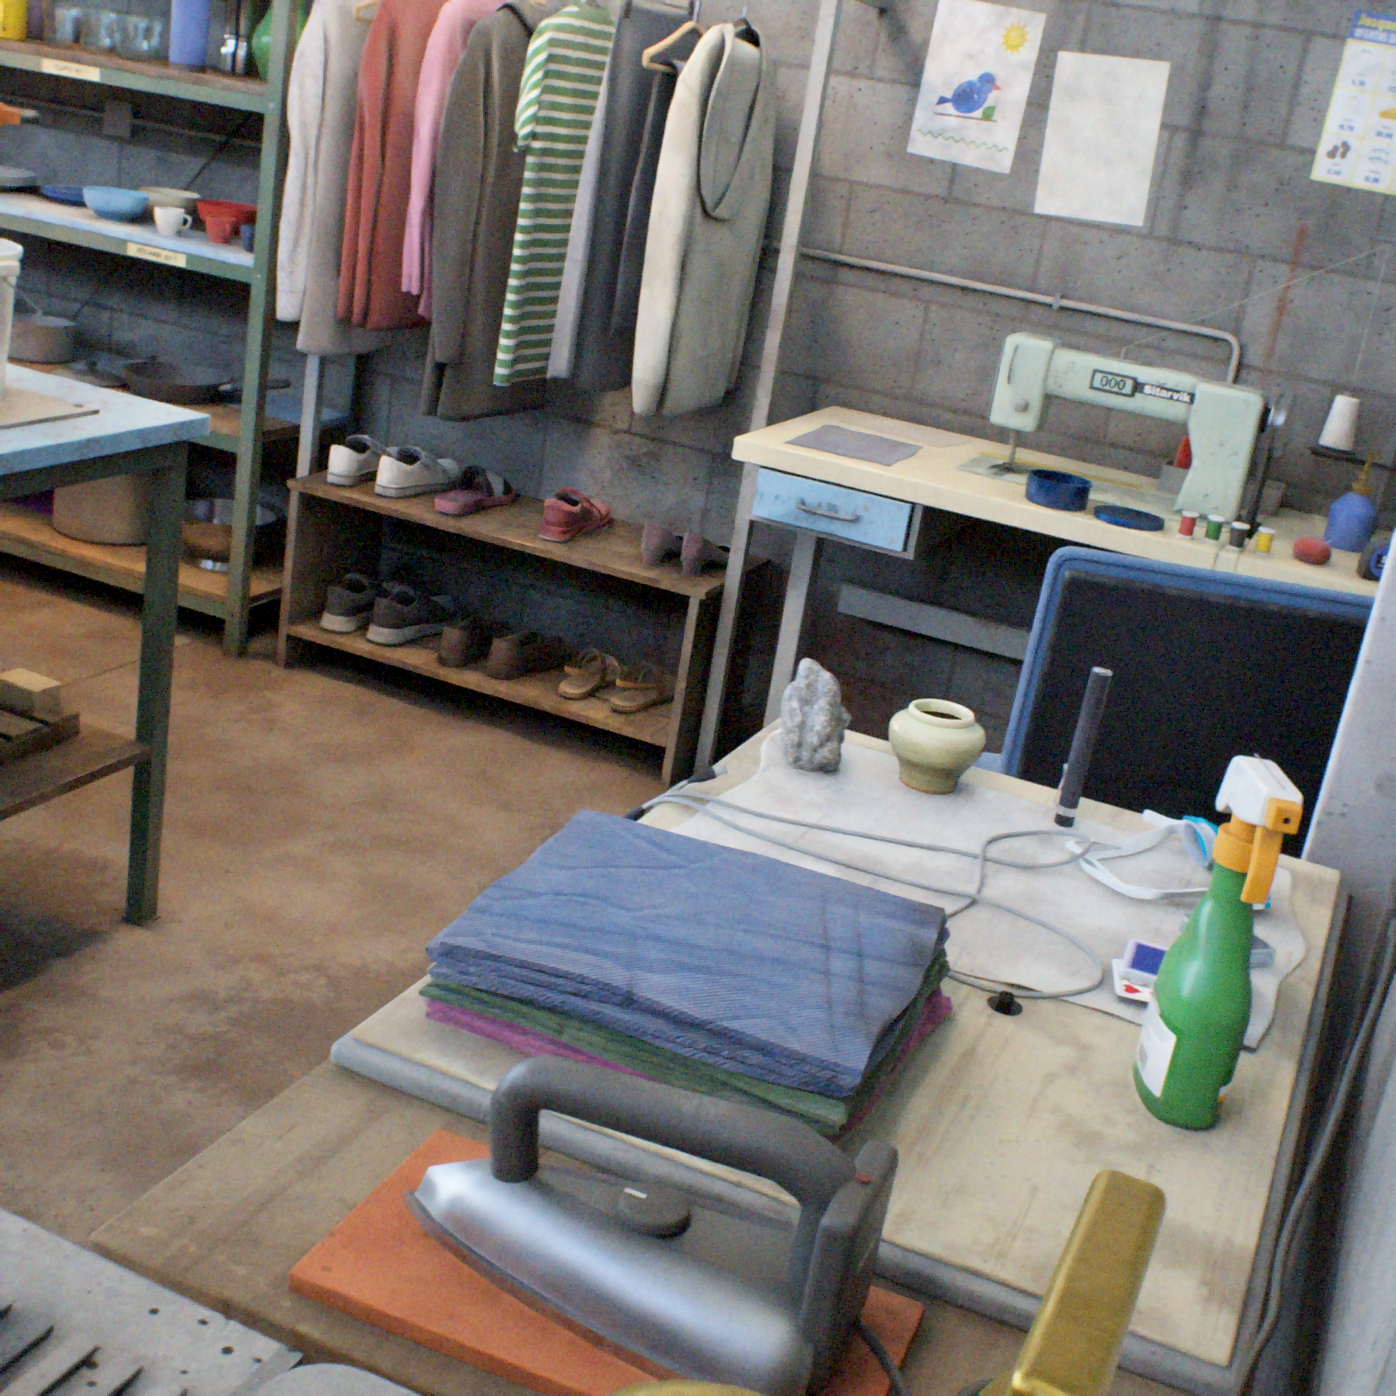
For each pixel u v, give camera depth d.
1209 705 2.251
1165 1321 0.923
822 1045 0.997
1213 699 2.247
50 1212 2.146
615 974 1.033
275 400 4.221
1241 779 1.074
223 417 3.973
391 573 4.311
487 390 3.693
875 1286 0.932
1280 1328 1.367
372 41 3.403
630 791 3.653
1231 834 1.078
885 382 3.735
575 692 3.797
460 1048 1.068
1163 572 2.218
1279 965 1.350
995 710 3.812
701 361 3.521
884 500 3.191
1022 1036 1.188
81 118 4.343
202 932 2.840
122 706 3.658
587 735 3.910
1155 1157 1.072
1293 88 3.305
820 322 3.758
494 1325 0.858
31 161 4.430
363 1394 0.731
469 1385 0.835
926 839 1.477
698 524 3.973
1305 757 2.269
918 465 3.295
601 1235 0.863
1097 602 2.208
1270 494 3.355
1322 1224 1.245
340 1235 0.904
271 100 3.653
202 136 4.207
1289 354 3.418
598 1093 0.861
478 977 1.046
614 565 3.639
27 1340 0.725
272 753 3.552
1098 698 1.513
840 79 3.621
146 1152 2.286
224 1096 2.429
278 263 3.596
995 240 3.580
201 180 4.254
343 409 4.254
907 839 1.472
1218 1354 0.904
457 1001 1.065
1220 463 3.171
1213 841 1.497
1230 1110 1.138
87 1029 2.530
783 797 1.516
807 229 3.721
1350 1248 0.974
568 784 3.637
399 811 3.388
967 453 3.486
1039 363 3.248
